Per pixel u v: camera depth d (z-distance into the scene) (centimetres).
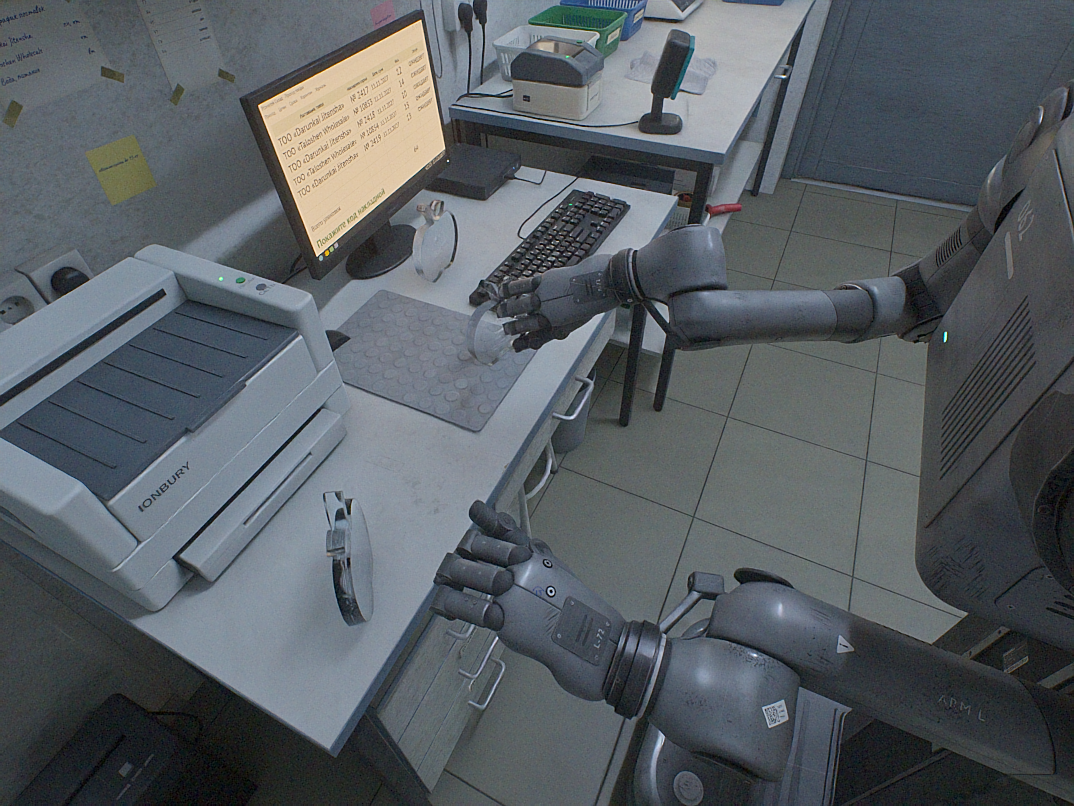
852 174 278.8
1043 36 219.6
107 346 73.5
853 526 155.9
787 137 262.0
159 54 84.1
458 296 107.4
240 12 93.2
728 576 147.1
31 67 71.4
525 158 200.0
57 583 94.6
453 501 76.5
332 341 96.3
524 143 196.0
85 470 59.3
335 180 94.5
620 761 120.0
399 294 107.5
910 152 262.6
